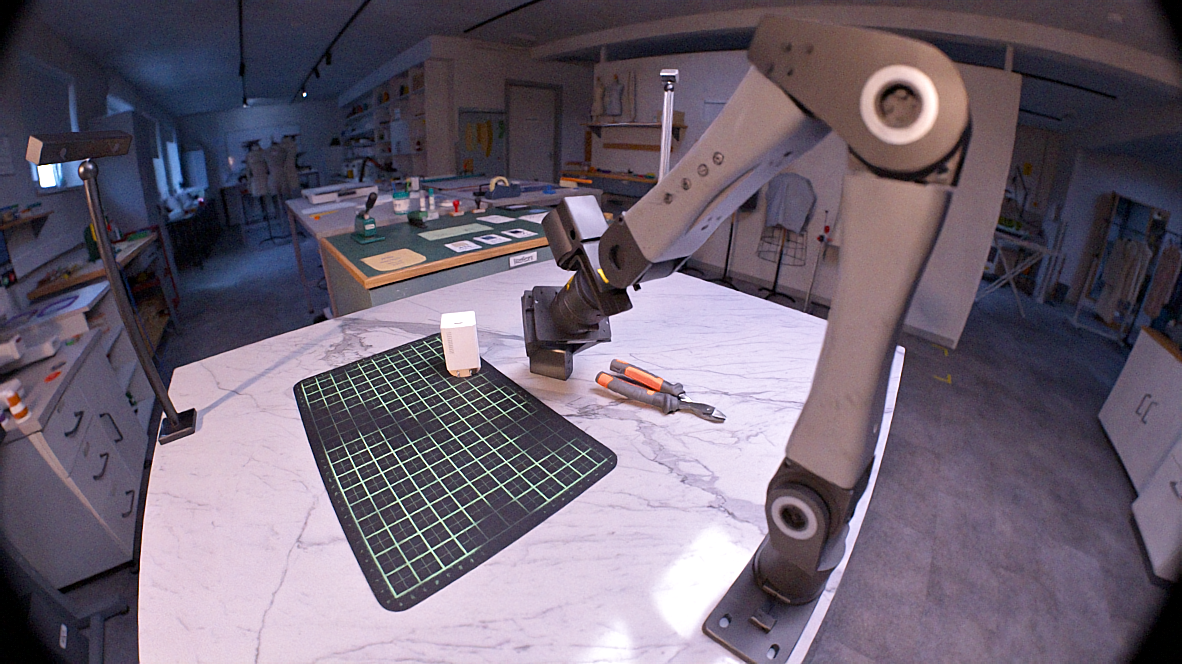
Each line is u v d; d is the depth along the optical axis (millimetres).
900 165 144
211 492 312
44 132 1014
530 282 979
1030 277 3803
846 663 715
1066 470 1125
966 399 1807
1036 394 1759
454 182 2826
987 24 1530
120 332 1241
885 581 928
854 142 159
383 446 429
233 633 188
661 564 313
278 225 6193
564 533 344
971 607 744
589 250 400
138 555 734
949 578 868
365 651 213
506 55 4502
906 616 796
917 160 136
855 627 810
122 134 275
